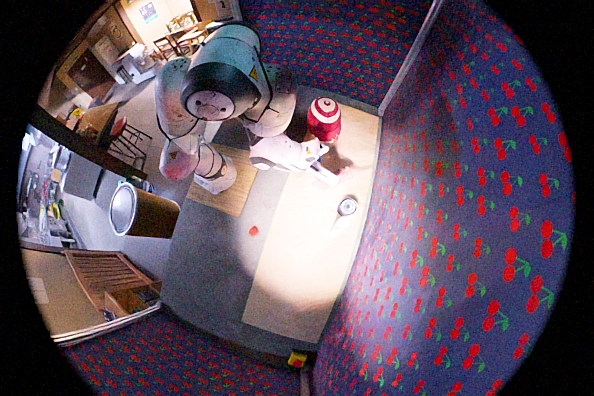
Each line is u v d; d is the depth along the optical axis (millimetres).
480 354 57
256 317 648
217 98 176
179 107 240
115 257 1249
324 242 716
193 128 340
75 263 532
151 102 1938
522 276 56
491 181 145
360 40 493
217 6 973
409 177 440
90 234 1472
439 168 300
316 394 357
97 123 888
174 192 1598
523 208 78
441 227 256
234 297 667
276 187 766
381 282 412
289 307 659
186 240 717
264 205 750
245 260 702
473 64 140
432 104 342
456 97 230
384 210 564
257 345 616
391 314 301
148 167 1671
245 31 174
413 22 289
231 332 628
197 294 665
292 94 274
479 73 132
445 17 153
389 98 733
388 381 172
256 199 756
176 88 198
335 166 785
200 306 652
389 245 450
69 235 1437
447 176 267
